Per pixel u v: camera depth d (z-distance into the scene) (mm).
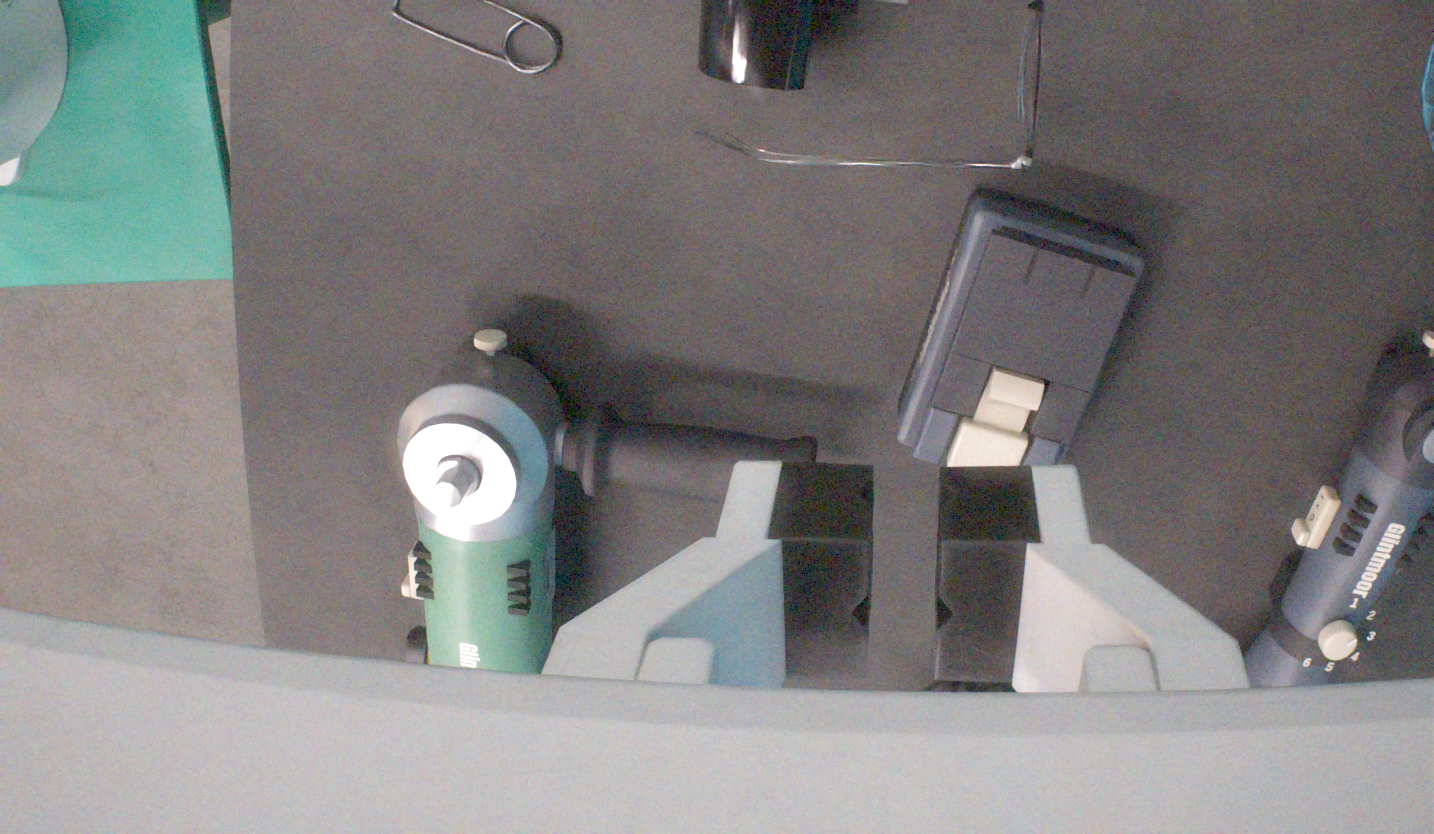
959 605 117
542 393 548
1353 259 495
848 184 519
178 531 1873
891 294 539
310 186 556
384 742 80
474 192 546
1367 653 590
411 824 73
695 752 78
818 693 84
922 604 613
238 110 543
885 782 75
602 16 500
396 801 75
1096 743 76
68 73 652
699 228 538
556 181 538
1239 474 553
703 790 75
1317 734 73
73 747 79
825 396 567
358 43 520
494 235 554
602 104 518
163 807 74
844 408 568
